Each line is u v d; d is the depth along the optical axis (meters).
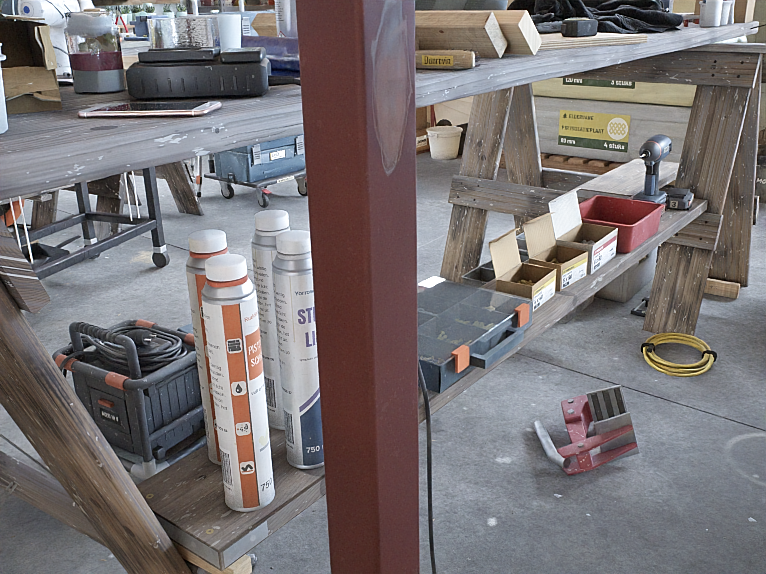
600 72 2.514
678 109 3.926
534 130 2.943
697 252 2.342
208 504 0.989
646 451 1.808
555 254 1.761
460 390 1.303
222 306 0.871
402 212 0.739
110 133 0.795
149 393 1.696
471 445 1.850
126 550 0.998
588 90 4.201
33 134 0.801
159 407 1.753
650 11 2.216
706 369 2.146
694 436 1.863
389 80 0.681
